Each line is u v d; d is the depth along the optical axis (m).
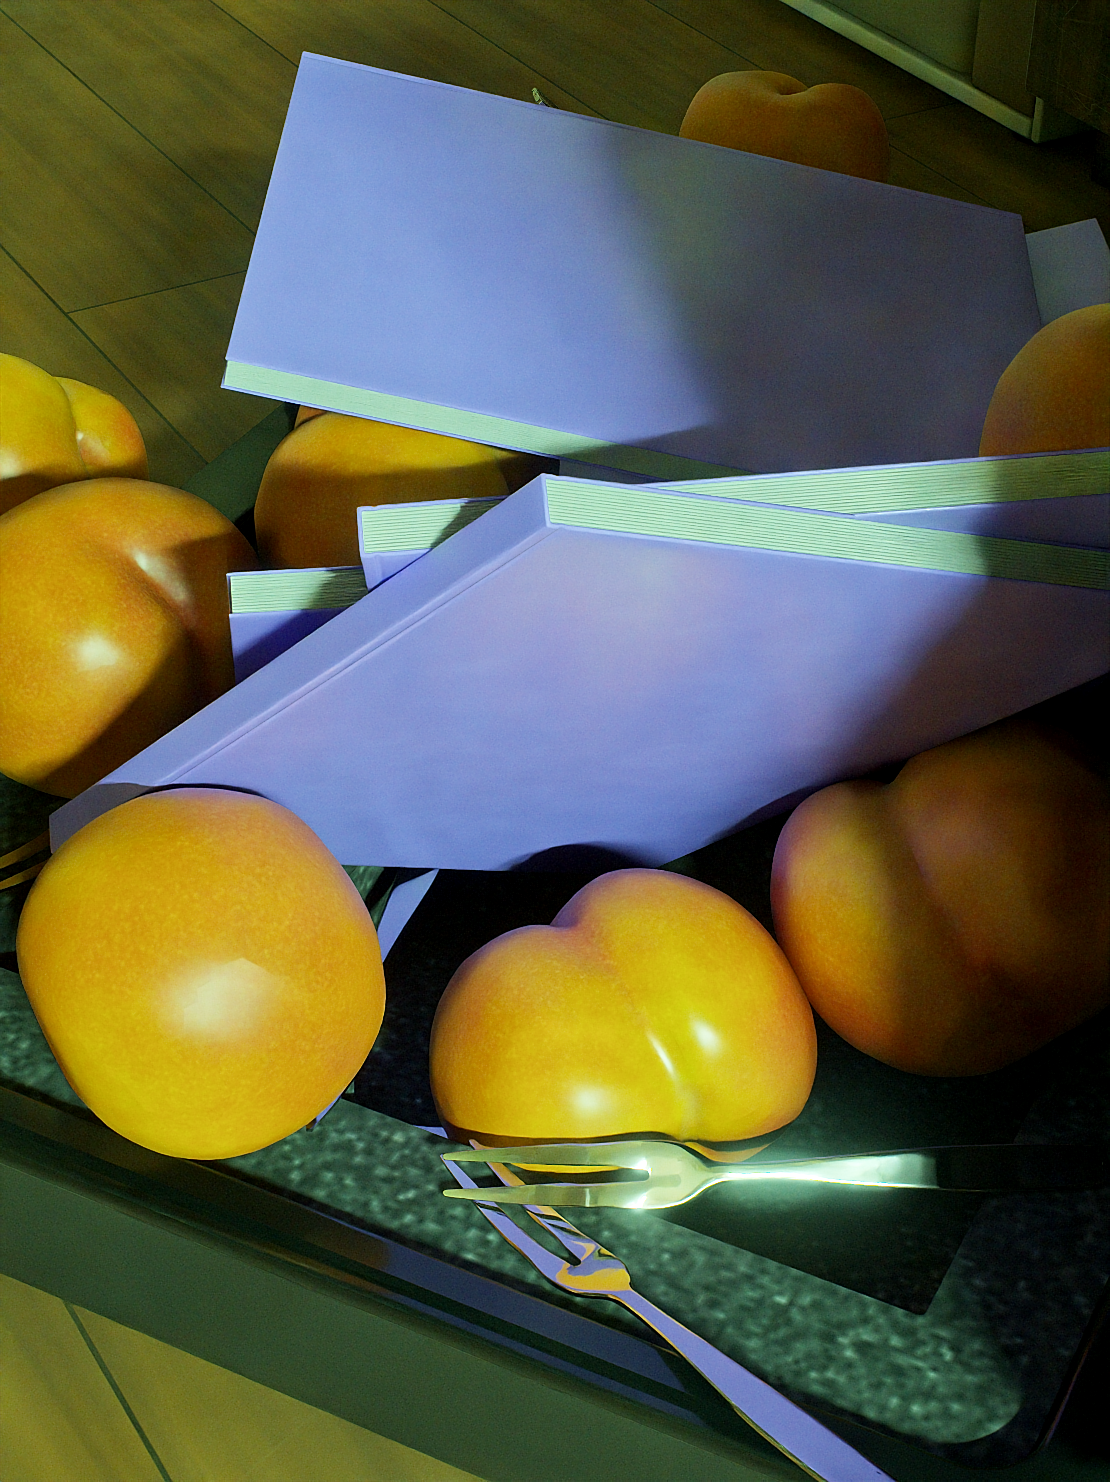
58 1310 0.648
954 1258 0.572
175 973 0.530
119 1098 0.538
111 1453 0.613
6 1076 0.615
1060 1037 0.685
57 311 1.085
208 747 0.555
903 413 0.719
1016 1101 0.678
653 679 0.536
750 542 0.467
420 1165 0.593
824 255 0.773
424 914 0.729
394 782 0.595
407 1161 0.594
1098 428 0.618
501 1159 0.580
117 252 1.130
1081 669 0.560
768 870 0.702
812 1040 0.612
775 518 0.472
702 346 0.721
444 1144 0.598
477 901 0.741
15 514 0.677
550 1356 0.541
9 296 1.095
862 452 0.700
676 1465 0.551
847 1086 0.682
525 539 0.449
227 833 0.547
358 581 0.548
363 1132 0.601
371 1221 0.579
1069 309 0.788
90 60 1.306
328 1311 0.578
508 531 0.454
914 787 0.607
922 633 0.524
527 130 0.789
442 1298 0.550
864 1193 0.651
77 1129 0.588
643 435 0.683
